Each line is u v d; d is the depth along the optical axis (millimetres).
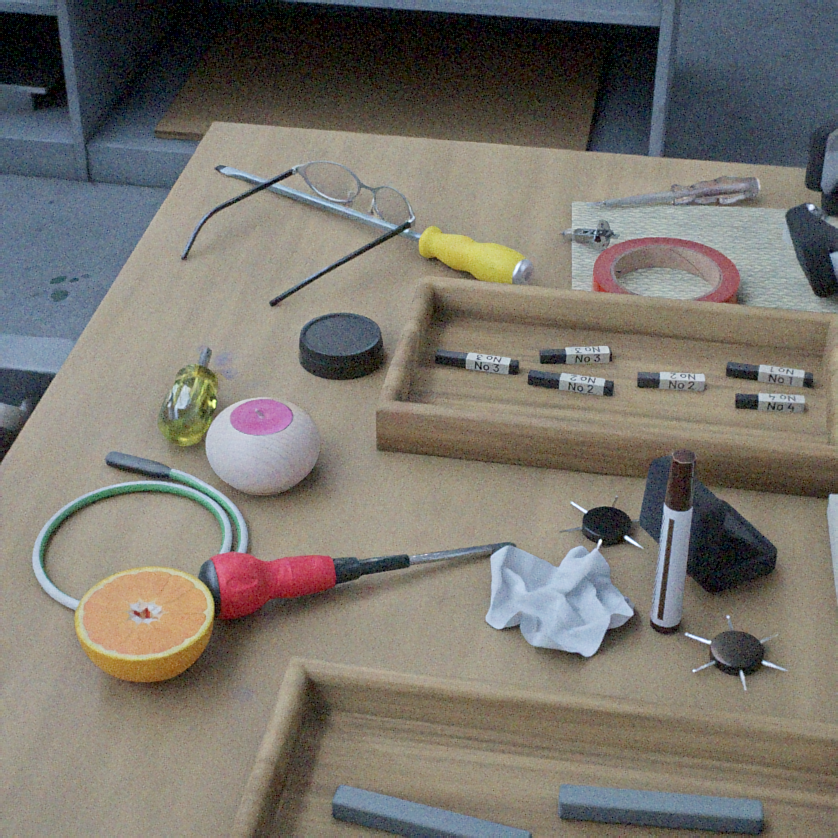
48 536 1041
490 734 904
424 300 1205
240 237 1347
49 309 2988
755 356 1198
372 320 1213
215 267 1309
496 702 892
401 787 874
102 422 1144
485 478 1094
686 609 993
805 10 4077
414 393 1161
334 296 1275
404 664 956
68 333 2925
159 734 913
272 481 1061
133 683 944
